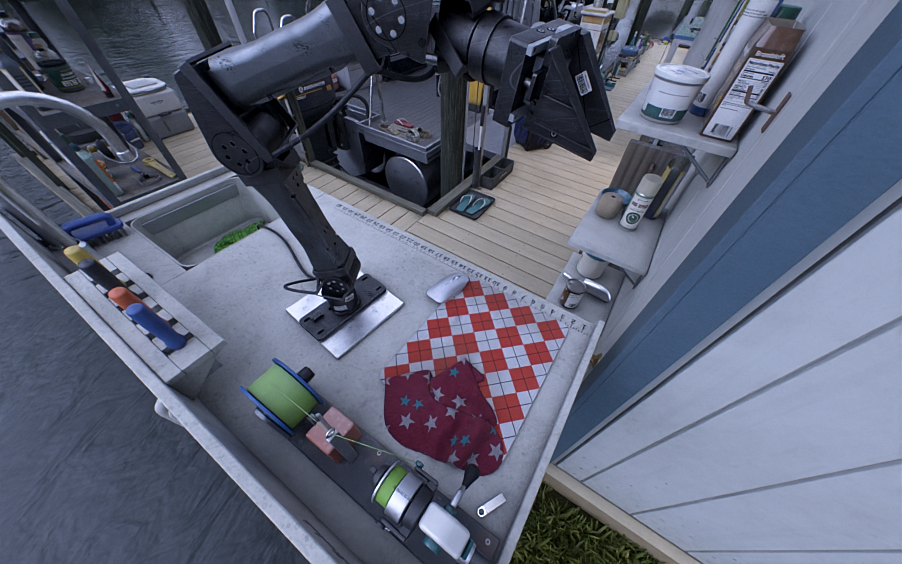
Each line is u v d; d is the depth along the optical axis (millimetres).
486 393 584
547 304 740
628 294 1060
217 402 554
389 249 839
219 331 649
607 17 3031
